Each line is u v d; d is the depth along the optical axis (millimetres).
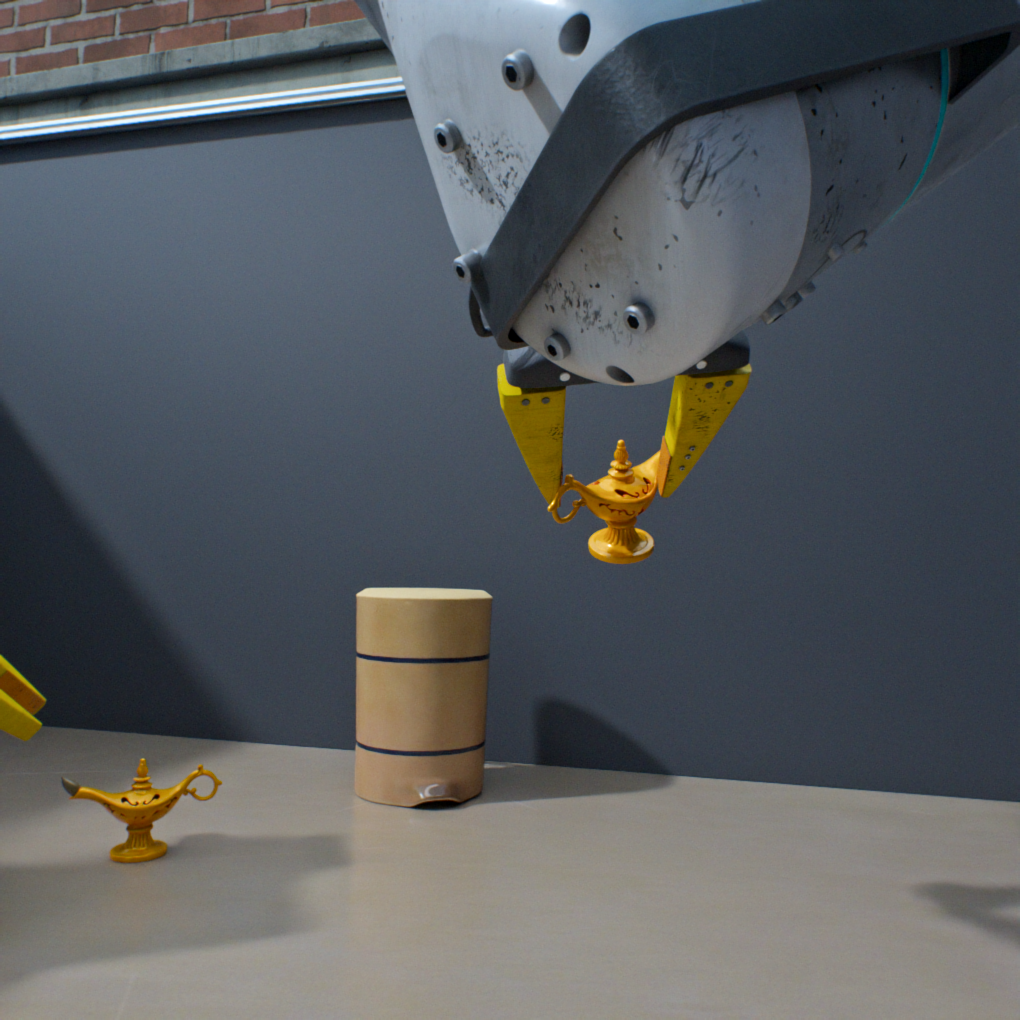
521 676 1089
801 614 1013
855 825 845
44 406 1293
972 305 992
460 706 893
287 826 803
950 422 989
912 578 987
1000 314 984
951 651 972
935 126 210
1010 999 503
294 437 1189
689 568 1048
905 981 522
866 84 185
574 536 1085
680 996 498
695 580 1045
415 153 1175
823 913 624
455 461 1130
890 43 172
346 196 1196
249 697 1178
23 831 773
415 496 1140
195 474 1223
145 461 1244
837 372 1022
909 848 777
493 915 608
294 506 1182
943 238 1004
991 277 989
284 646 1171
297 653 1165
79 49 2242
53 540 1273
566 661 1076
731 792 961
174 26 2167
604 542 578
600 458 1084
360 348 1174
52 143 1324
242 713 1179
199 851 729
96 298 1285
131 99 2002
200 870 685
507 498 1109
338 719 1144
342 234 1193
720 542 1041
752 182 169
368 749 896
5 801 866
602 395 1089
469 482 1123
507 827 815
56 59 2260
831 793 966
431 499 1134
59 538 1270
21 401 1304
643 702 1050
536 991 501
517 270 210
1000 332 983
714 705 1030
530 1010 479
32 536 1282
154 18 2185
